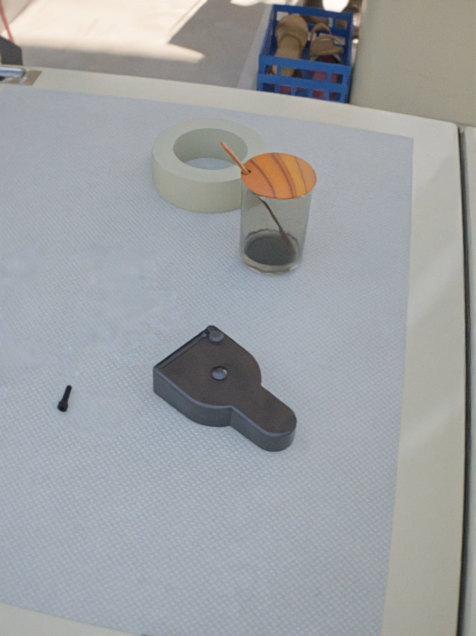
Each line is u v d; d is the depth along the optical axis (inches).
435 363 33.43
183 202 38.89
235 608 25.78
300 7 100.22
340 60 98.54
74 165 41.22
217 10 111.04
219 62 100.69
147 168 41.26
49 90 46.10
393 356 33.52
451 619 25.77
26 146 42.23
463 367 33.52
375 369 33.01
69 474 28.97
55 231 37.74
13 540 26.98
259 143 40.14
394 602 26.13
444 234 39.02
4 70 47.52
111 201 39.37
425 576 26.83
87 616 25.27
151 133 43.39
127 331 33.77
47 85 46.57
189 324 34.20
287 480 29.29
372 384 32.48
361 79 90.25
